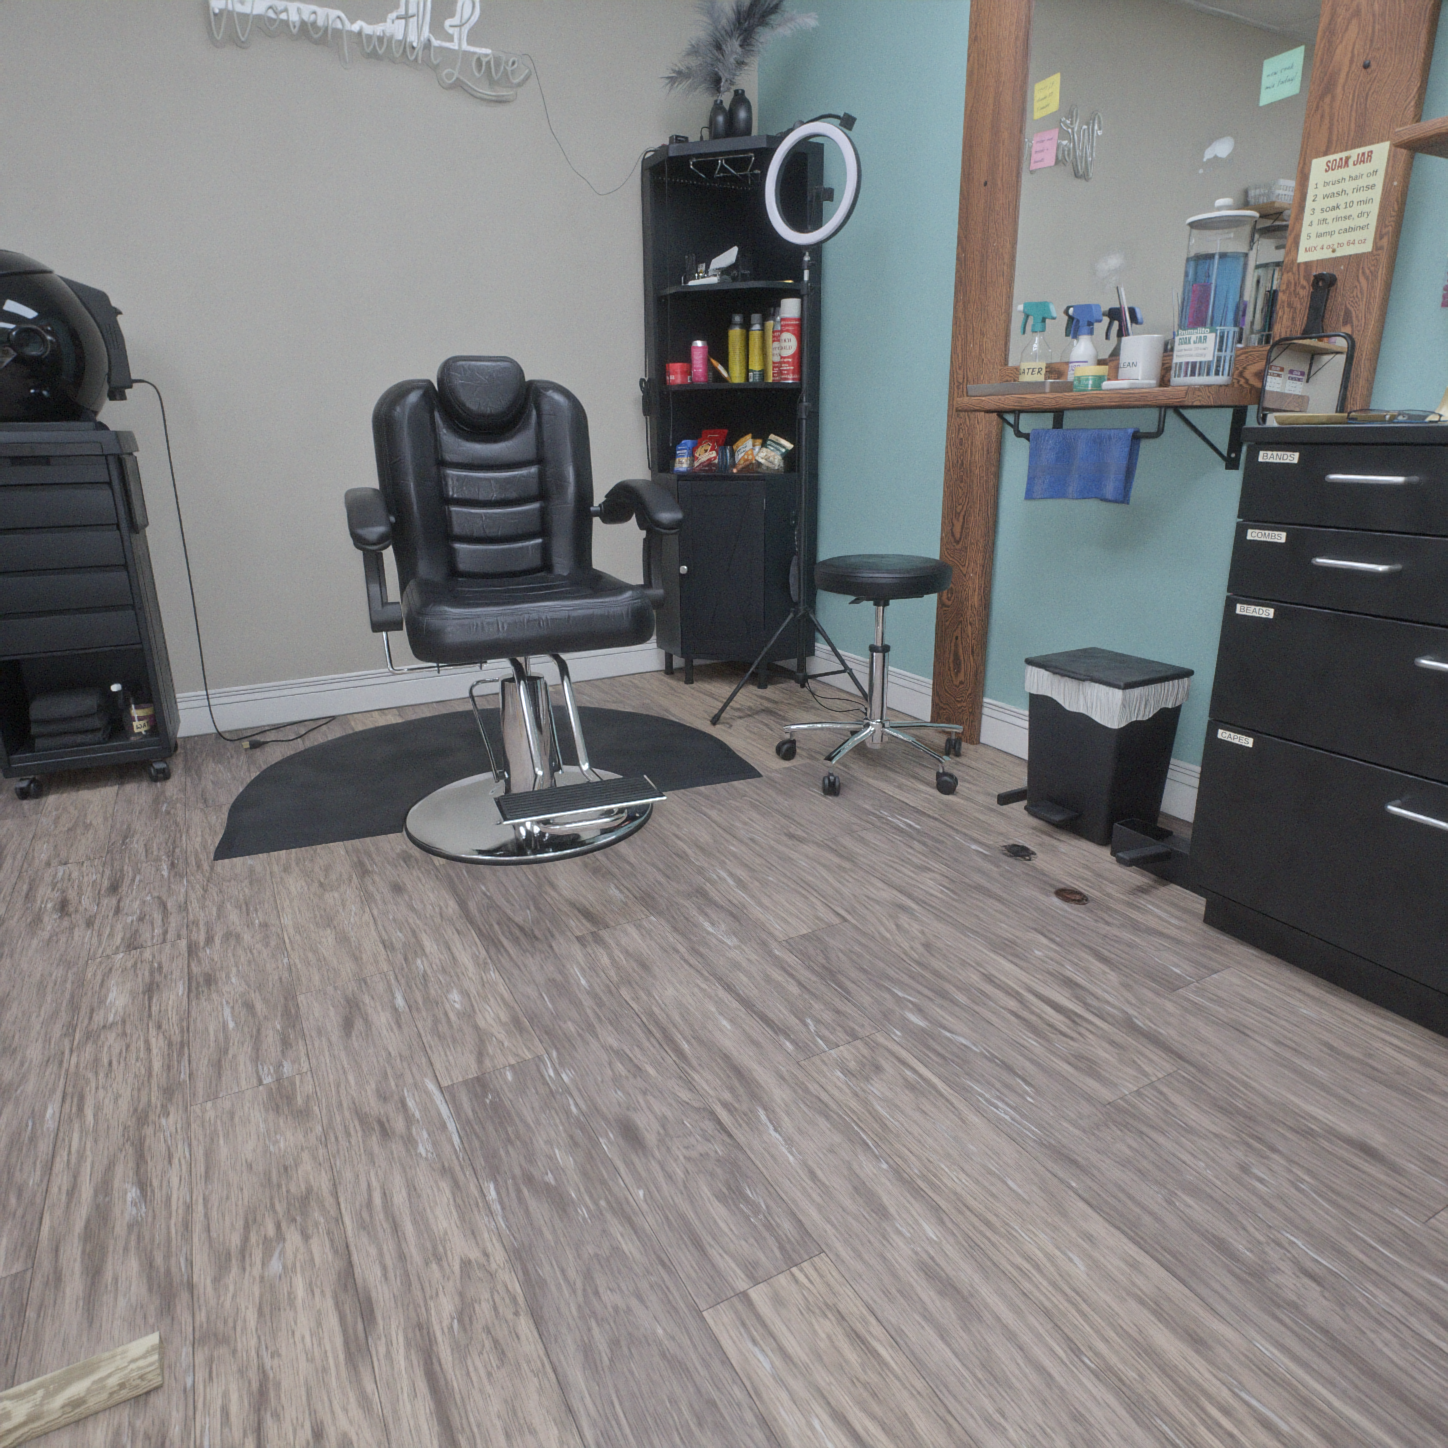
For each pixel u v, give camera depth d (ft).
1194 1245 3.488
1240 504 4.948
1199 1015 4.842
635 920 5.854
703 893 6.181
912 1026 4.783
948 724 8.516
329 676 10.059
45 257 8.115
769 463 10.456
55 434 7.252
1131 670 6.659
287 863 6.690
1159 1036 4.680
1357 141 5.417
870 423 9.840
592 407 10.714
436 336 9.750
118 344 7.870
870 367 9.707
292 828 7.205
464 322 9.845
